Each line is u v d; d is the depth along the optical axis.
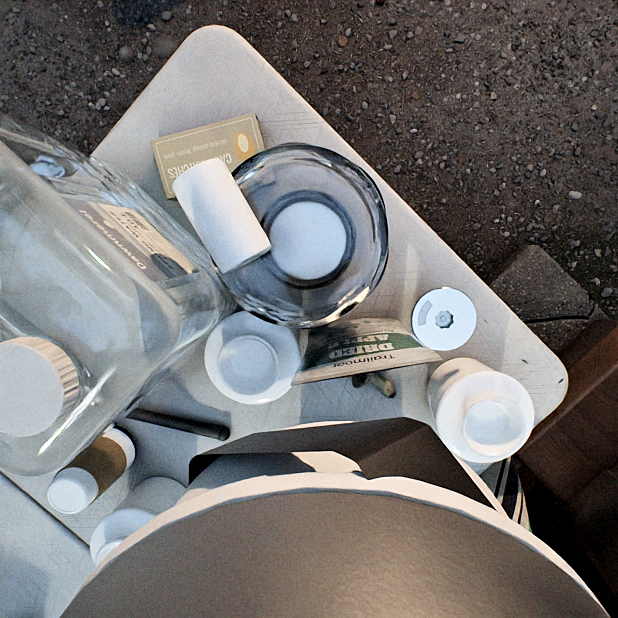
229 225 0.309
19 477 0.568
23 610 0.602
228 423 0.546
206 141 0.468
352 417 0.539
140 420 0.525
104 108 1.224
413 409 0.534
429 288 0.509
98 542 0.480
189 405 0.544
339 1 1.160
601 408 0.709
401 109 1.201
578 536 0.680
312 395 0.536
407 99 1.196
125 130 0.492
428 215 1.243
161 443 0.553
